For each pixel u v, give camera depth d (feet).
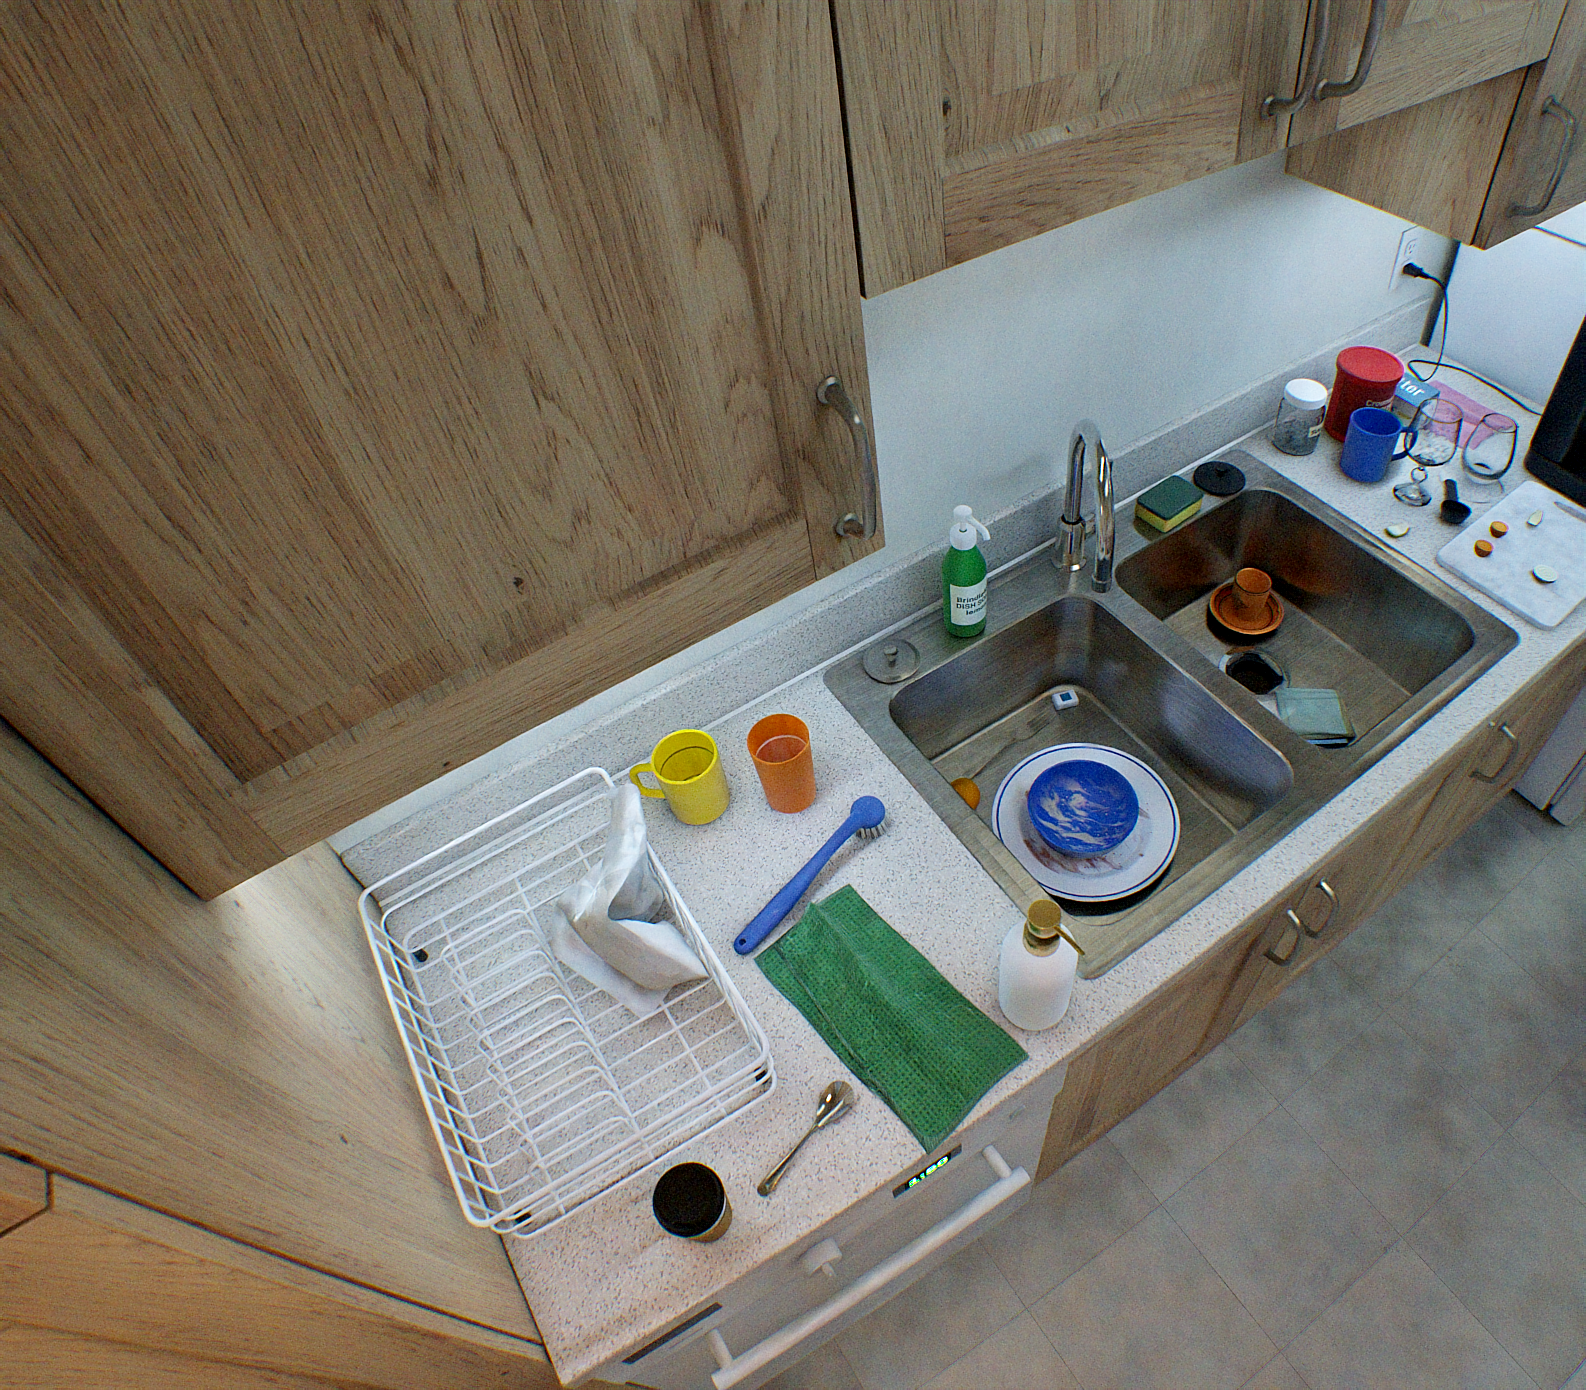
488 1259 2.783
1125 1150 5.663
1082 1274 5.224
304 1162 2.006
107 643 1.738
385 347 1.711
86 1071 1.429
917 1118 3.139
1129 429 4.837
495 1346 2.434
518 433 1.969
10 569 1.549
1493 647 4.139
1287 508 4.988
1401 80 2.729
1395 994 6.048
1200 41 2.253
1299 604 5.193
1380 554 4.605
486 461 1.967
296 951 2.696
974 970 3.481
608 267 1.854
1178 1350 4.888
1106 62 2.151
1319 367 5.339
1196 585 5.277
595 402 2.023
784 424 2.330
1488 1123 5.416
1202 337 4.706
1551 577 4.290
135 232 1.373
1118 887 4.196
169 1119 1.587
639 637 2.486
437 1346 2.211
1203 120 2.416
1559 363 5.121
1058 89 2.141
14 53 1.168
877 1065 3.275
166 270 1.430
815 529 2.588
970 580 4.278
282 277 1.538
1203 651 5.103
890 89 1.920
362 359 1.701
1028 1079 3.192
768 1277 3.161
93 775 1.863
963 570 4.256
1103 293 4.149
